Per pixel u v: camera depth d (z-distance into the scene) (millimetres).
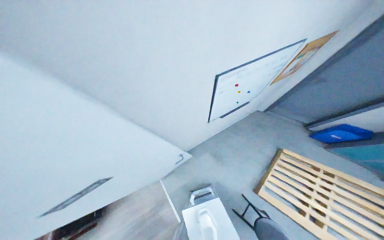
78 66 200
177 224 1160
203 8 229
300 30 522
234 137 1863
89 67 209
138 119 424
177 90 405
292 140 1633
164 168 882
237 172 1438
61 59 181
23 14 133
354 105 1228
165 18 209
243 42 380
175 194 1376
